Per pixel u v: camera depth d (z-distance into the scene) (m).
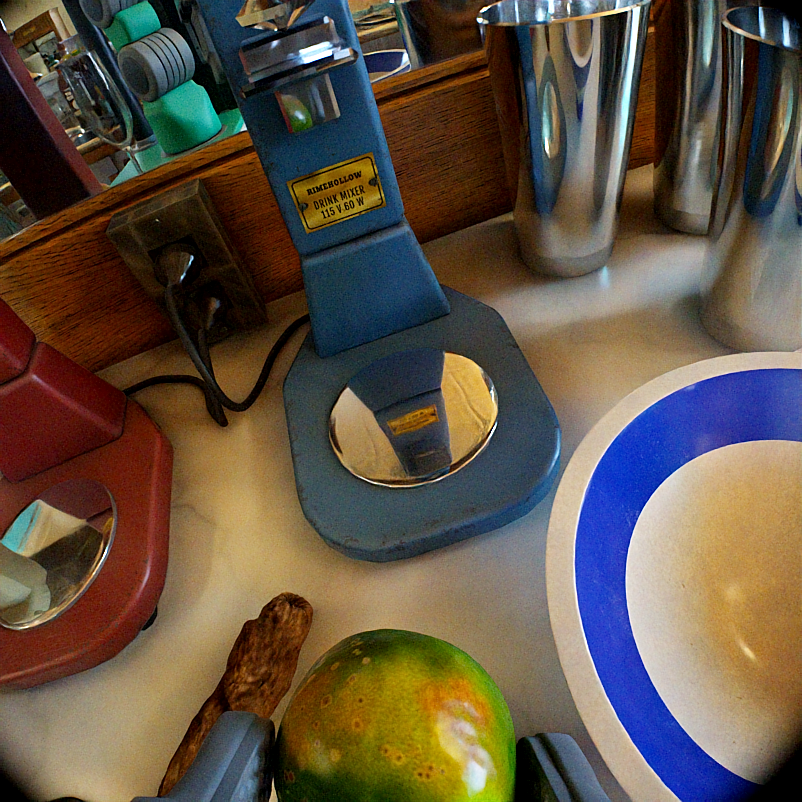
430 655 0.092
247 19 0.135
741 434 0.190
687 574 0.181
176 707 0.219
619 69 0.239
